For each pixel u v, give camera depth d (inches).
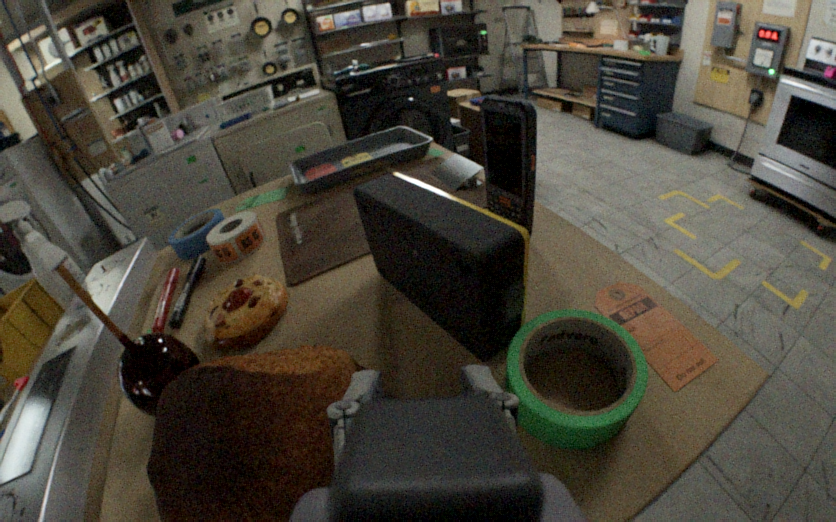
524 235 8.22
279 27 126.15
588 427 7.00
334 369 7.76
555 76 171.62
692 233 70.59
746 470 32.41
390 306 12.78
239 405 6.21
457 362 10.54
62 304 17.79
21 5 49.94
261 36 122.48
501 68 191.60
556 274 12.99
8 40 29.68
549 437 7.87
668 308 10.93
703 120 107.78
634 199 84.37
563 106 156.16
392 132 28.05
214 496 5.54
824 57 52.78
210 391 6.32
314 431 6.49
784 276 55.98
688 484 33.42
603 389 9.11
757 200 79.95
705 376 8.72
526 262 8.81
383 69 65.12
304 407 6.70
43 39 70.13
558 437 7.65
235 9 111.26
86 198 57.71
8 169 35.77
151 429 9.42
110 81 99.26
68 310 15.91
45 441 8.48
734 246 65.34
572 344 10.16
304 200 21.57
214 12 107.52
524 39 141.01
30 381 11.18
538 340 9.67
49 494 6.99
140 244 21.19
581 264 13.25
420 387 10.01
